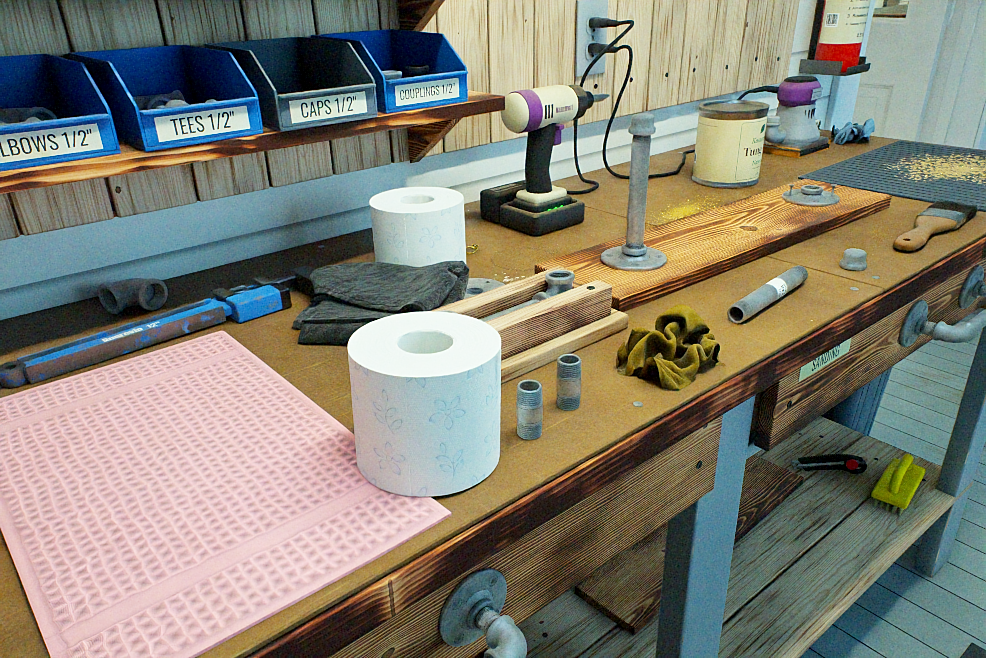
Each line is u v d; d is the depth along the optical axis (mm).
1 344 789
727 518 881
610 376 695
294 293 894
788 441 1740
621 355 705
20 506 543
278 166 977
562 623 1278
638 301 831
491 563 579
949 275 976
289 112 775
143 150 707
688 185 1277
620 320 772
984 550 1723
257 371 715
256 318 832
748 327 780
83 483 565
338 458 584
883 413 2236
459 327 571
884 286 867
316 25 952
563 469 571
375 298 805
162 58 837
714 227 1014
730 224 1024
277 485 555
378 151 1065
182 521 522
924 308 1004
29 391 692
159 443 610
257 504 536
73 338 798
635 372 701
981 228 1035
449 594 558
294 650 447
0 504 546
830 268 921
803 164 1380
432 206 866
